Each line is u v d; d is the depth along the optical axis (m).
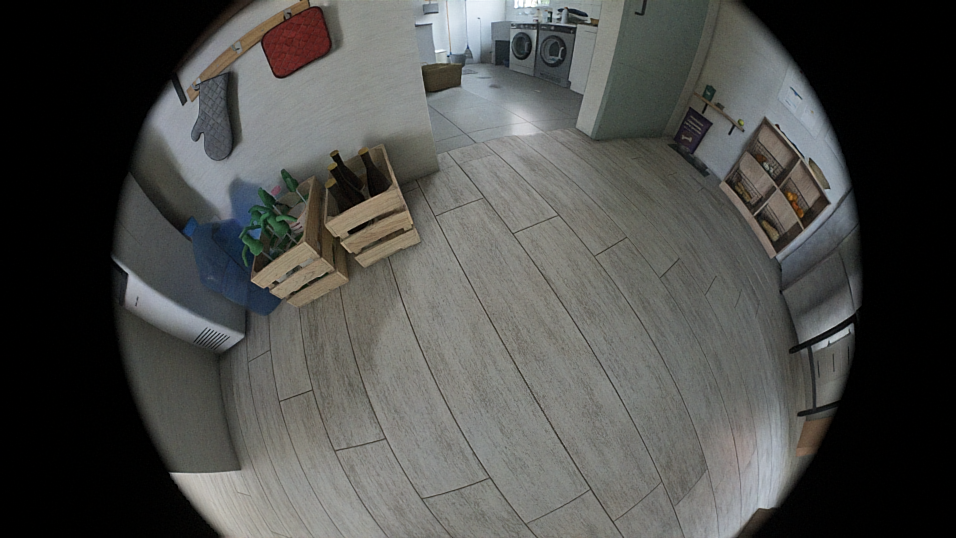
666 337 0.518
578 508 0.297
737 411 0.320
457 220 0.729
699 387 0.419
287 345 0.507
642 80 0.675
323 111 0.409
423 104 0.579
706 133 0.987
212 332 0.329
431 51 1.885
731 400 0.355
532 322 0.562
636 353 0.505
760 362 0.383
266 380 0.434
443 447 0.408
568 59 1.408
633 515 0.240
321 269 0.512
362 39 0.276
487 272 0.634
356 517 0.255
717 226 0.770
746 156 0.689
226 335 0.395
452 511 0.311
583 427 0.423
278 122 0.331
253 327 0.522
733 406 0.339
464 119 1.159
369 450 0.386
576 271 0.633
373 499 0.305
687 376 0.447
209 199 0.282
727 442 0.269
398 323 0.561
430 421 0.441
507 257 0.657
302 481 0.279
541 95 1.497
